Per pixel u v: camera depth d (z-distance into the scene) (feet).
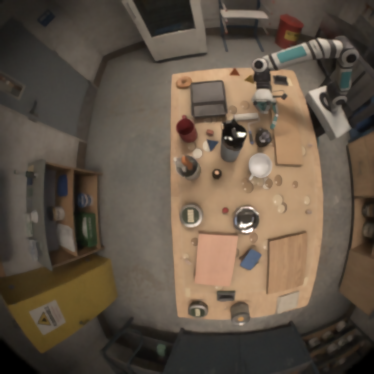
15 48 1.535
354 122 1.836
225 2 4.030
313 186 1.945
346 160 4.219
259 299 1.811
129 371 1.720
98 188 5.878
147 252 5.129
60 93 4.446
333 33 2.606
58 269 3.356
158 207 5.301
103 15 3.993
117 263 5.264
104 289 4.328
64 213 4.160
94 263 4.635
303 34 4.759
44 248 2.671
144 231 5.264
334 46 0.878
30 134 3.322
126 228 5.402
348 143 3.976
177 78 2.627
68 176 4.342
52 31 2.807
